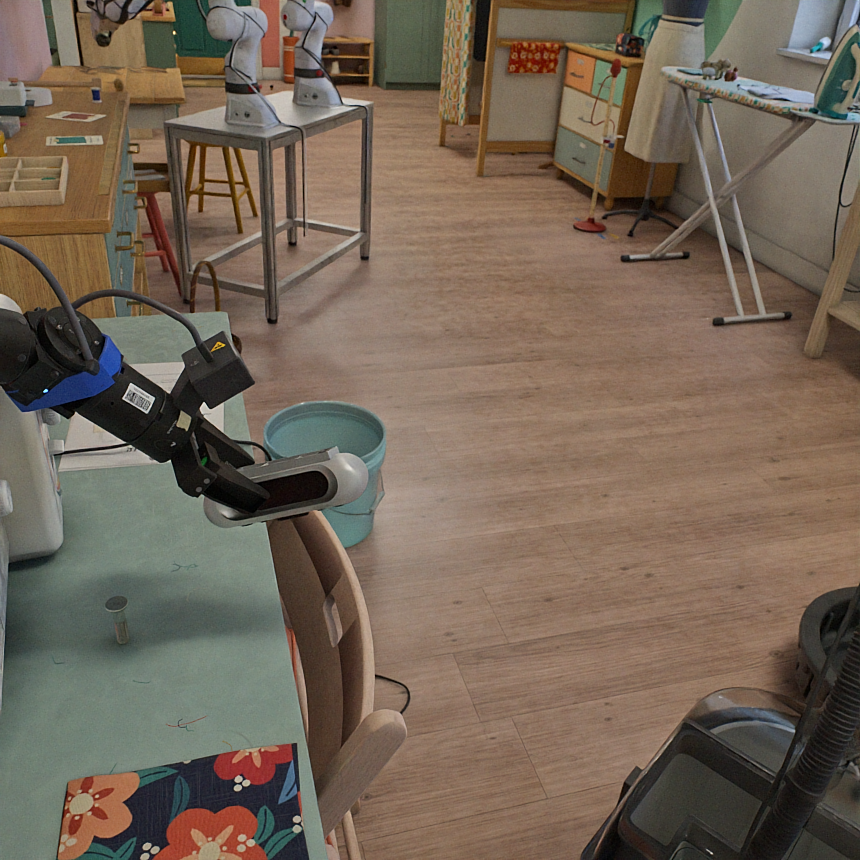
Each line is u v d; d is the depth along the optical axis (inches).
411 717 65.20
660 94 165.04
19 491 33.23
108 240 60.32
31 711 29.04
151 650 31.79
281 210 179.61
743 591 80.45
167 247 131.65
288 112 129.21
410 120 275.36
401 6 310.89
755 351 129.76
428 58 323.31
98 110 88.35
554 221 184.37
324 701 33.76
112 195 61.92
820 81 116.14
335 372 115.30
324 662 35.39
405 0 310.18
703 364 124.53
